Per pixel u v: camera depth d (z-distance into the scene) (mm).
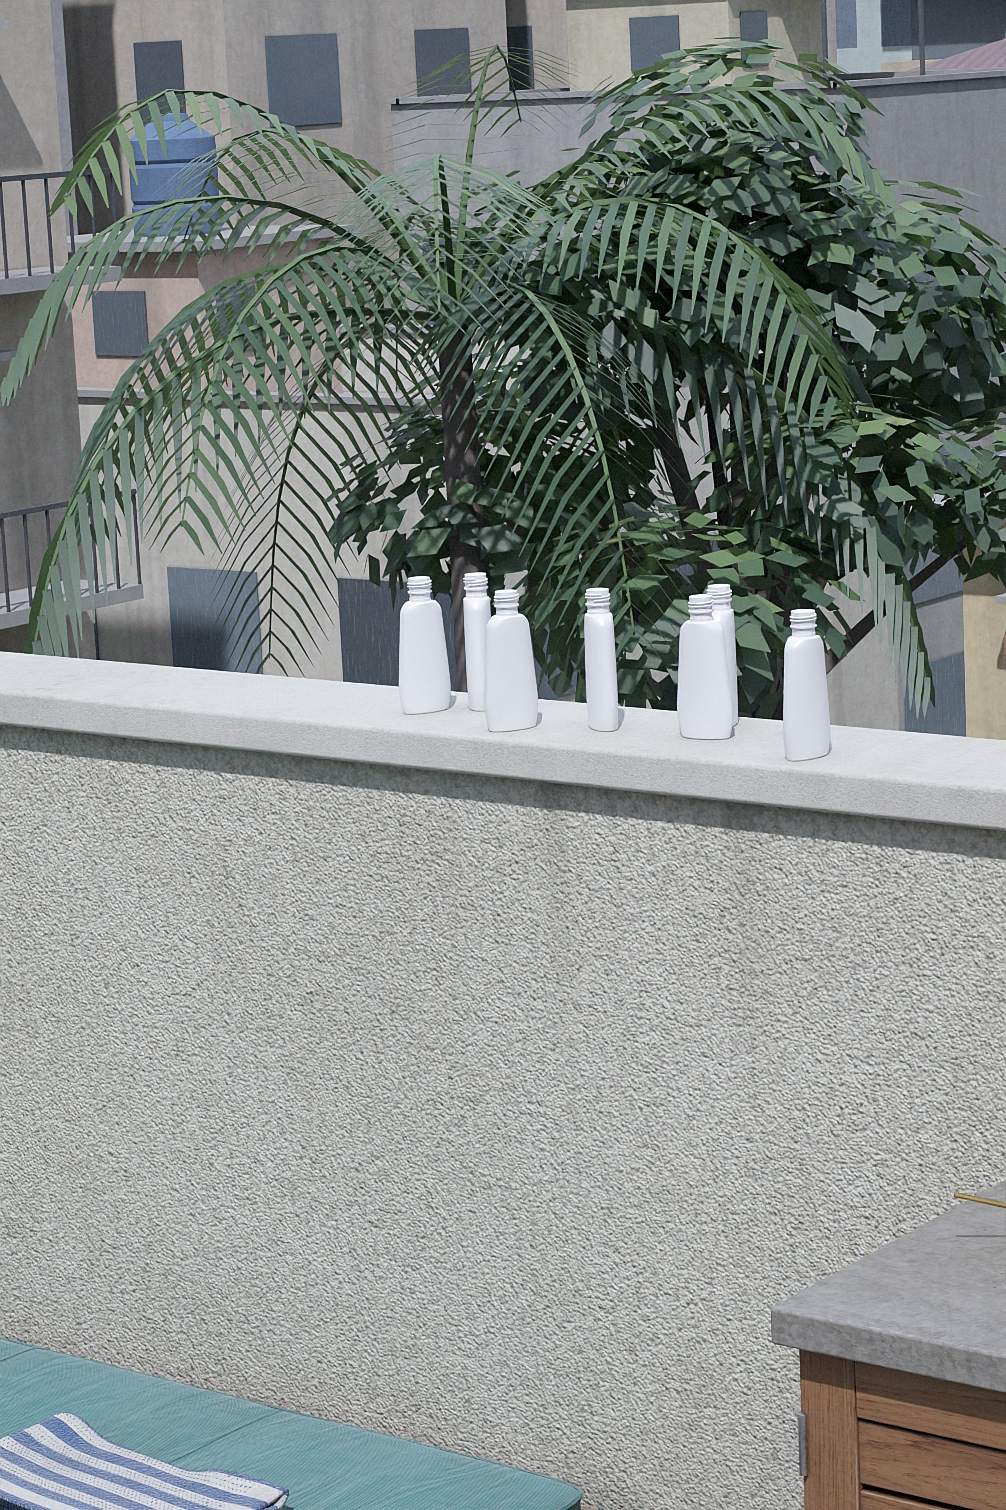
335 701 3693
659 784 3346
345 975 3658
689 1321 3467
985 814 3136
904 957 3239
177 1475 3523
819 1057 3316
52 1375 3862
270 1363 3826
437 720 3561
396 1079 3642
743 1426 3450
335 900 3648
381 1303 3711
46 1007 3938
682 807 3360
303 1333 3788
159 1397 3785
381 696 3709
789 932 3311
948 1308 2718
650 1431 3522
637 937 3420
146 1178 3891
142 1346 3943
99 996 3884
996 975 3183
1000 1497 2670
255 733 3646
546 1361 3588
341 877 3637
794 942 3310
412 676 3590
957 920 3197
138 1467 3545
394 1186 3670
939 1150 3254
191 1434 3680
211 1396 3786
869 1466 2739
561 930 3475
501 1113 3565
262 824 3691
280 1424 3705
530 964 3507
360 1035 3661
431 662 3594
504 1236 3592
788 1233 3375
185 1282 3883
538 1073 3526
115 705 3761
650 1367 3507
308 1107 3724
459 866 3539
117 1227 3933
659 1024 3423
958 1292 2751
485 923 3532
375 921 3620
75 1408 3768
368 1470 3564
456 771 3495
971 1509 2956
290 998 3711
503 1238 3593
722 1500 3482
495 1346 3626
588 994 3469
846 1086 3303
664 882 3389
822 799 3238
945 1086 3237
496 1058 3555
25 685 3881
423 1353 3688
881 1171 3297
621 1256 3504
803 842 3283
